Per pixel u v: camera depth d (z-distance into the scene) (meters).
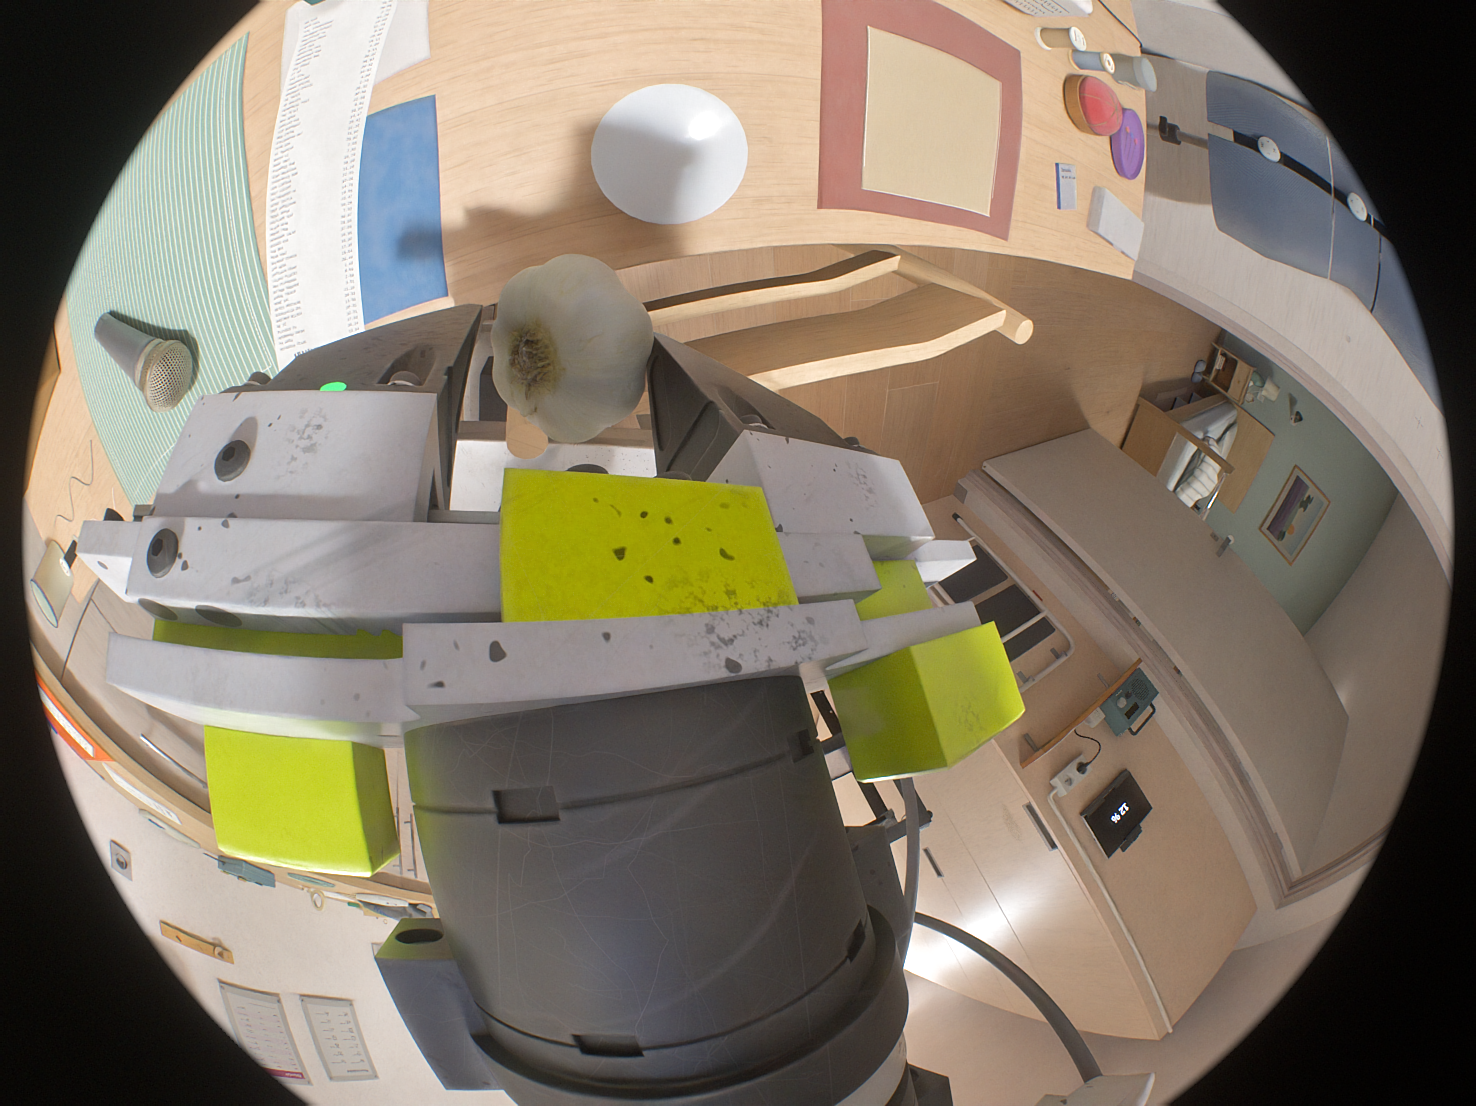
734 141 0.189
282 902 0.451
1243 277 0.351
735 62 0.158
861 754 0.066
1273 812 0.388
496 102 0.133
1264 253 0.203
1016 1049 0.644
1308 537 1.488
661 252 0.234
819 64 0.166
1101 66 0.128
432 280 0.189
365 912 0.735
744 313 1.005
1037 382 1.543
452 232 0.177
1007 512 1.573
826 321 0.321
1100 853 0.693
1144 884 0.563
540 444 0.219
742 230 0.240
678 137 0.184
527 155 0.165
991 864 1.081
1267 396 1.631
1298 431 1.448
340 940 0.573
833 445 0.089
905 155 0.223
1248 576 1.049
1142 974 0.343
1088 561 1.293
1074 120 0.200
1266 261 0.269
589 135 0.169
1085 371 1.617
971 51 0.159
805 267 0.969
